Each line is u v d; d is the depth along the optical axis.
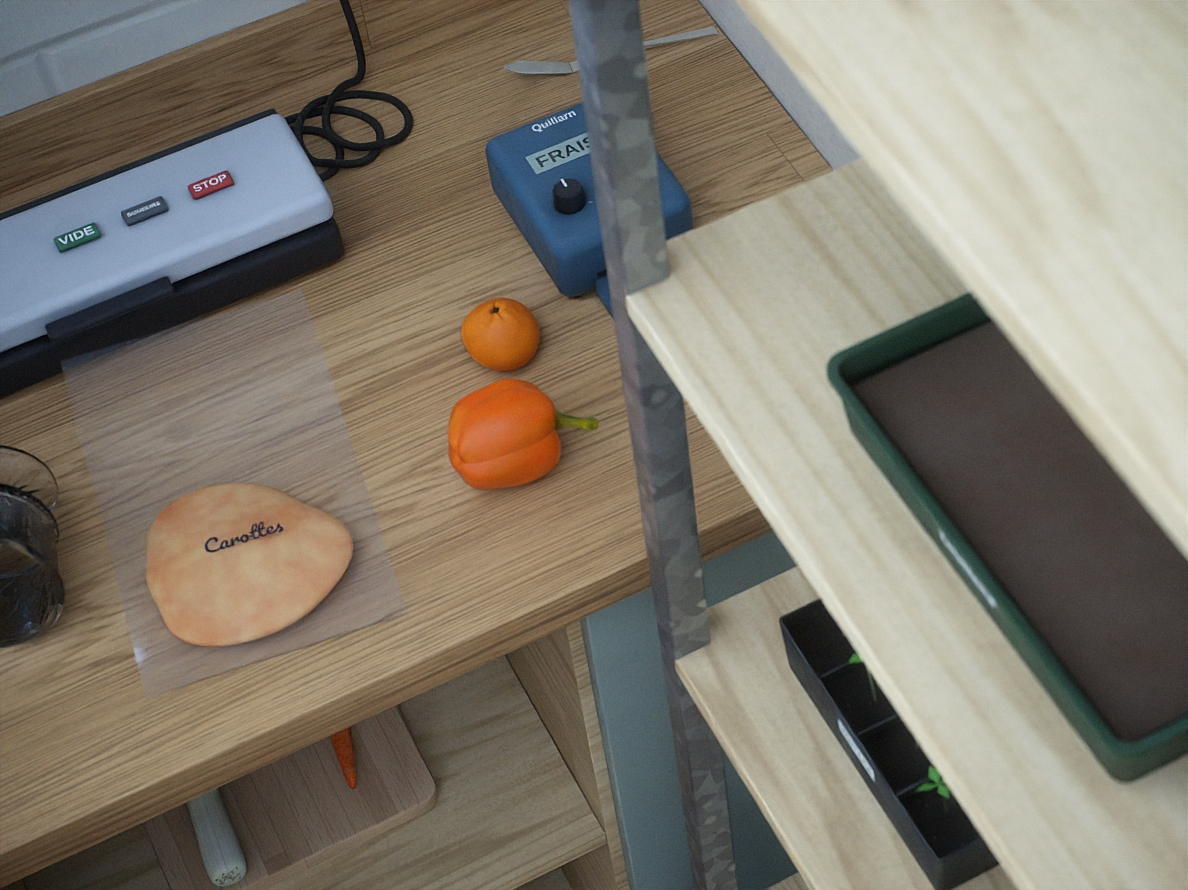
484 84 2.036
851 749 1.539
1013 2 0.931
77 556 1.741
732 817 2.089
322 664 1.669
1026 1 0.931
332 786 2.063
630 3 1.179
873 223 1.356
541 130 1.901
